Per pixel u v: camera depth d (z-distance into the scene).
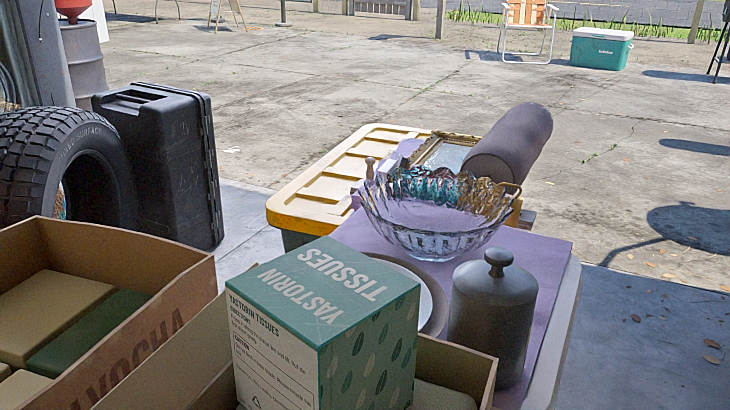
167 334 0.533
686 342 2.063
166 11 10.319
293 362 0.403
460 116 4.613
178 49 7.004
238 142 3.939
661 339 2.076
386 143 1.841
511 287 0.632
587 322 2.160
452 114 4.661
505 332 0.628
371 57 6.777
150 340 0.510
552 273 0.911
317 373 0.385
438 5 7.897
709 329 2.135
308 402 0.406
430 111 4.729
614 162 3.723
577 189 3.309
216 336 0.492
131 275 0.647
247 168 3.507
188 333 0.472
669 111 4.868
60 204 2.483
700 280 2.443
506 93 5.326
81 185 2.339
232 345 0.469
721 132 4.357
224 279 2.380
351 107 4.793
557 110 4.830
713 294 2.348
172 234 2.381
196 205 2.447
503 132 1.412
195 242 2.495
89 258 0.659
